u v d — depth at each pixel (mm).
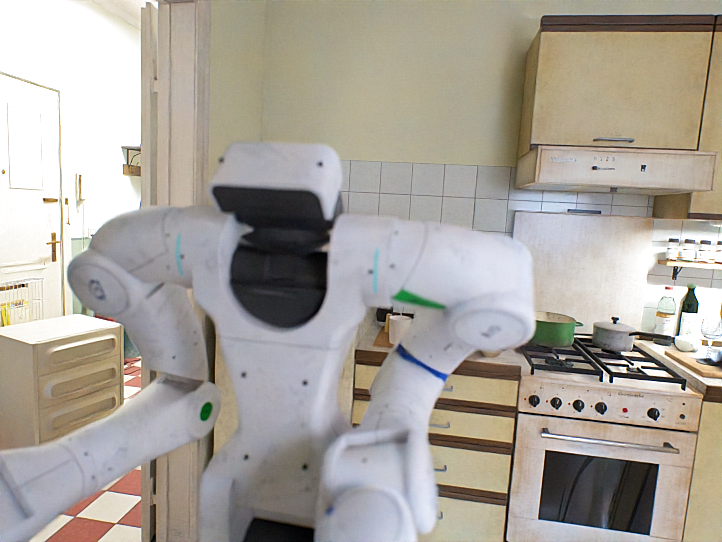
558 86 1816
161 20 1681
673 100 1760
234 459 579
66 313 3706
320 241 562
